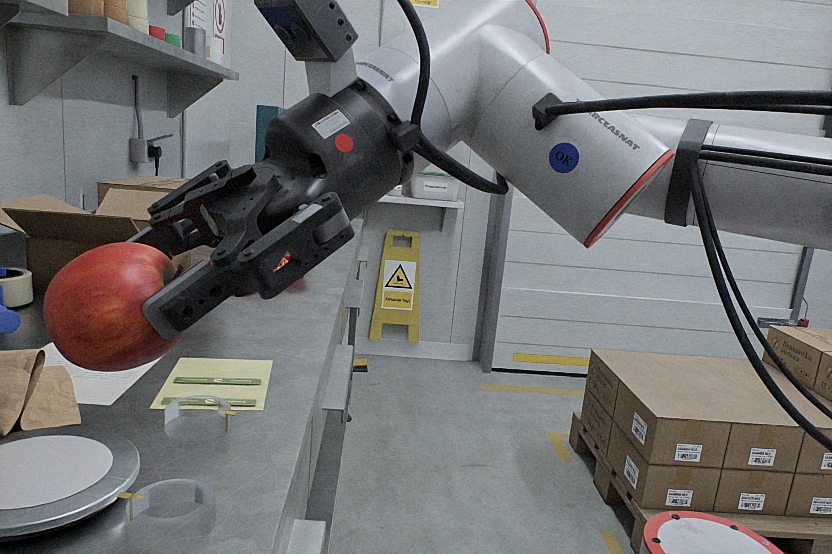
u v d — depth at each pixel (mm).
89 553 485
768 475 1963
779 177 417
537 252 3327
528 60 387
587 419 2493
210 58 2229
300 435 702
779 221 427
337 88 357
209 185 363
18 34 1326
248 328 1052
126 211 1438
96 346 291
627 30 3156
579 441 2588
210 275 299
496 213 3394
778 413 2016
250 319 1102
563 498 2252
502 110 384
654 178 415
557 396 3186
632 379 2203
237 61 3176
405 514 2070
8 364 634
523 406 3024
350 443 2510
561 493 2284
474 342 3573
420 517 2061
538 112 366
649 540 518
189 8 2471
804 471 1965
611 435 2240
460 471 2373
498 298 3328
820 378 2216
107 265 296
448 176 3146
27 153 1429
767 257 3393
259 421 726
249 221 315
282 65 3190
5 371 628
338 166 342
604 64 3188
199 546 505
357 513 2052
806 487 1978
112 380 800
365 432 2614
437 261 3459
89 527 515
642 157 365
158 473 602
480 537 1985
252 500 573
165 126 2304
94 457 577
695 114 3266
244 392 800
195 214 361
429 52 347
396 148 360
